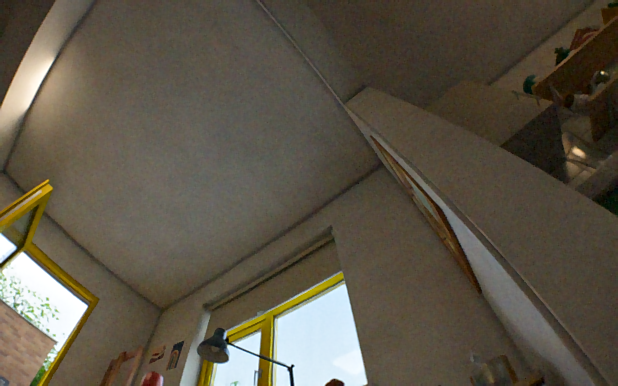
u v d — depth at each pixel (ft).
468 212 1.379
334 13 5.131
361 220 5.642
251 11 5.114
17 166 6.575
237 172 6.730
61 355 5.424
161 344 7.288
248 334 6.127
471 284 3.003
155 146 6.407
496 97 3.579
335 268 5.506
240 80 5.763
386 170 6.340
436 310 3.103
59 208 7.236
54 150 6.383
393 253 4.374
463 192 1.505
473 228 1.311
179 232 7.543
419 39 5.307
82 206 7.191
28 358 11.758
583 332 0.610
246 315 6.265
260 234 7.550
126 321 7.707
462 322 2.739
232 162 6.613
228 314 6.794
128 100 5.880
